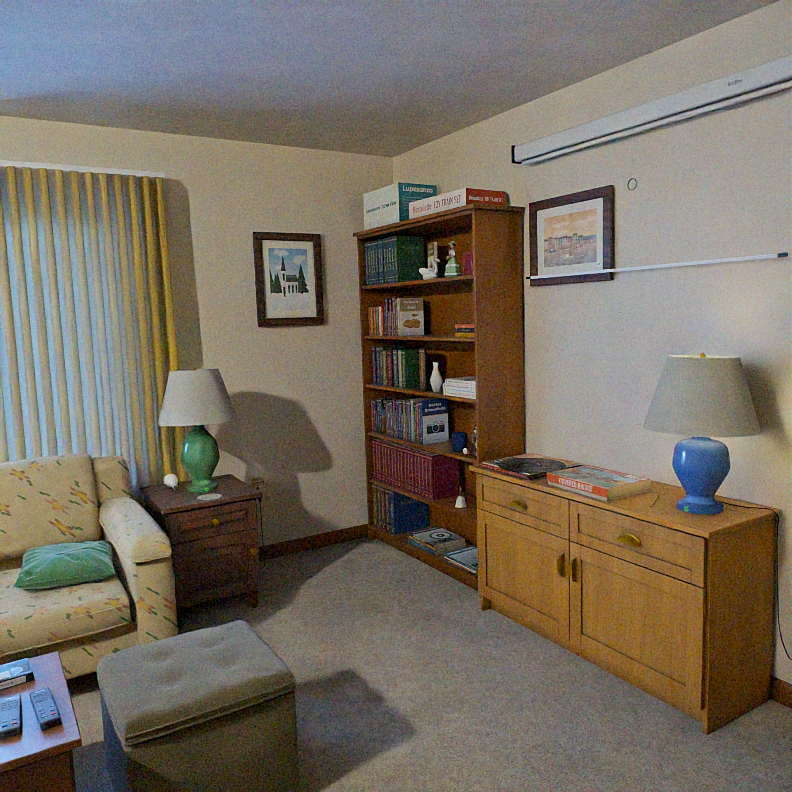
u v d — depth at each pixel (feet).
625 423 9.736
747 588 7.735
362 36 8.039
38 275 10.576
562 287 10.539
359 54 8.591
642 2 7.381
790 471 7.796
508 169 11.338
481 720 7.961
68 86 9.401
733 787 6.722
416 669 9.158
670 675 7.838
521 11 7.506
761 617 7.939
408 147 13.487
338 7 7.262
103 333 11.136
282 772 6.576
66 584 8.832
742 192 7.988
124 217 11.182
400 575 12.458
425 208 11.715
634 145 9.198
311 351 13.684
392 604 11.214
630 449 9.701
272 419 13.362
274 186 13.005
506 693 8.513
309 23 7.635
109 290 11.142
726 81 7.782
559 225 10.385
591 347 10.149
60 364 10.835
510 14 7.573
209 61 8.660
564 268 10.377
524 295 11.276
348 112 11.031
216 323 12.630
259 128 11.790
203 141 12.244
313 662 9.422
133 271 11.515
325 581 12.297
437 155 12.971
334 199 13.683
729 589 7.547
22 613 8.178
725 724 7.721
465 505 12.010
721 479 7.736
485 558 10.571
